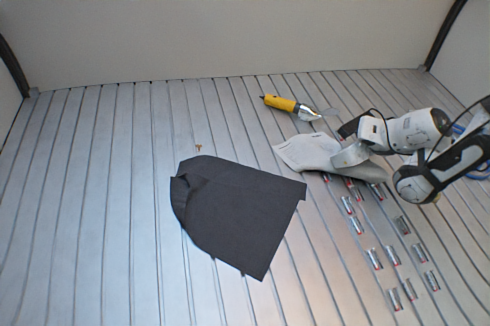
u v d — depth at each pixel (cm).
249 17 101.4
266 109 104.7
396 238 73.1
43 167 78.8
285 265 66.1
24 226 66.2
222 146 90.1
